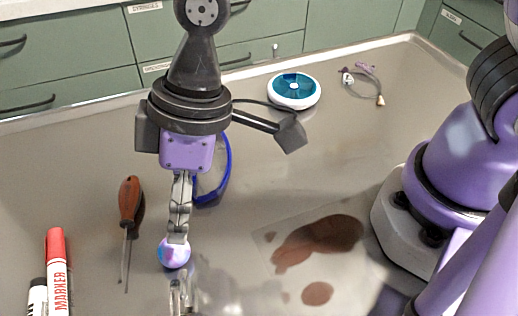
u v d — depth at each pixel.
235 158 0.526
